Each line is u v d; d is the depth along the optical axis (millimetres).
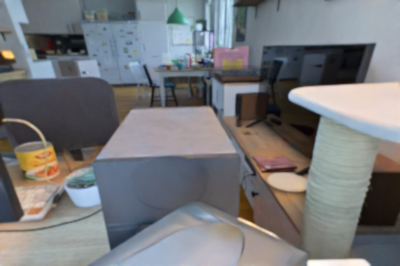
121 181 286
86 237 488
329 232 528
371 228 823
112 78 6622
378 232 818
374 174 745
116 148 312
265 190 1100
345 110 336
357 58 833
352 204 494
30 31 6360
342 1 1277
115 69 6530
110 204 299
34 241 486
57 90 1095
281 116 1424
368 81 1117
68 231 506
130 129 383
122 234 320
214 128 379
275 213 1005
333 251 546
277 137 1598
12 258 453
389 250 695
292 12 1781
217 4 4874
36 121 1107
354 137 435
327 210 512
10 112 1065
